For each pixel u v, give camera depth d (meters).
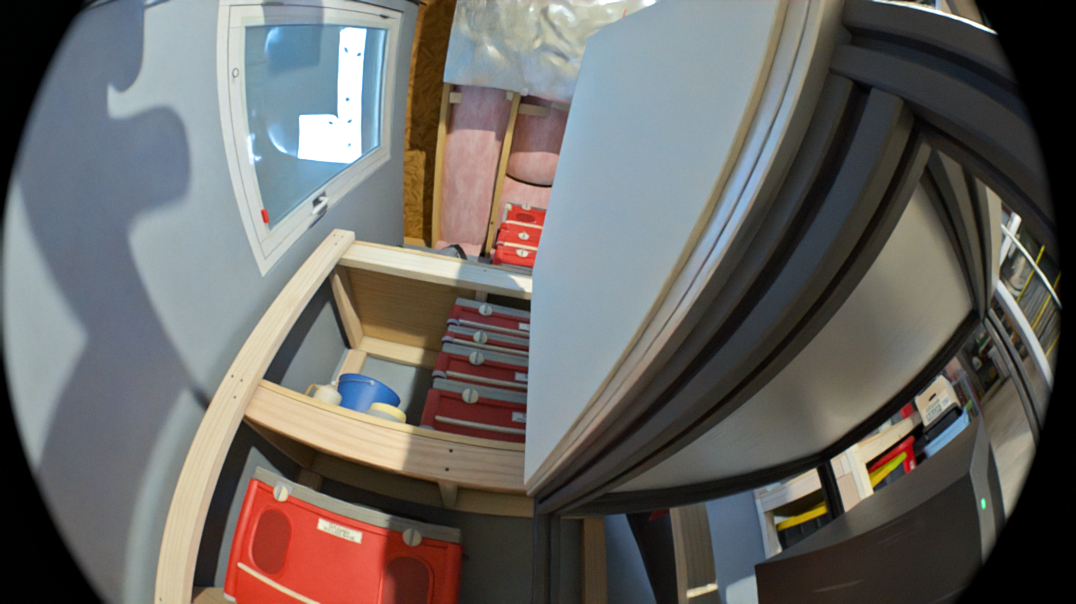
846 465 0.654
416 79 1.563
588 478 0.236
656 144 0.173
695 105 0.126
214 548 0.296
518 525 0.944
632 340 0.182
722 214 0.113
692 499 0.419
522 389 0.813
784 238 0.089
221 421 0.405
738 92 0.091
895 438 0.738
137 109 0.134
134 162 0.173
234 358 0.560
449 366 0.807
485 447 0.609
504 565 0.811
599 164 0.310
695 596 0.353
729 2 0.081
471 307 0.978
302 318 0.923
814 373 0.186
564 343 0.357
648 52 0.185
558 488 0.336
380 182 1.408
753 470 0.446
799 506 1.030
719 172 0.109
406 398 1.246
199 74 0.245
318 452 0.902
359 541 0.440
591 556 0.844
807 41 0.052
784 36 0.061
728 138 0.101
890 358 0.188
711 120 0.113
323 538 0.415
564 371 0.334
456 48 1.103
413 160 1.947
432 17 1.291
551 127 1.679
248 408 0.486
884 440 0.731
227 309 0.529
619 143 0.248
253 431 0.621
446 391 0.740
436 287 1.140
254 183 0.561
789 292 0.083
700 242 0.129
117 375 0.168
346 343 1.344
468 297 1.170
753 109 0.087
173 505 0.205
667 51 0.153
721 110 0.104
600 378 0.220
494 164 1.812
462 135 1.642
